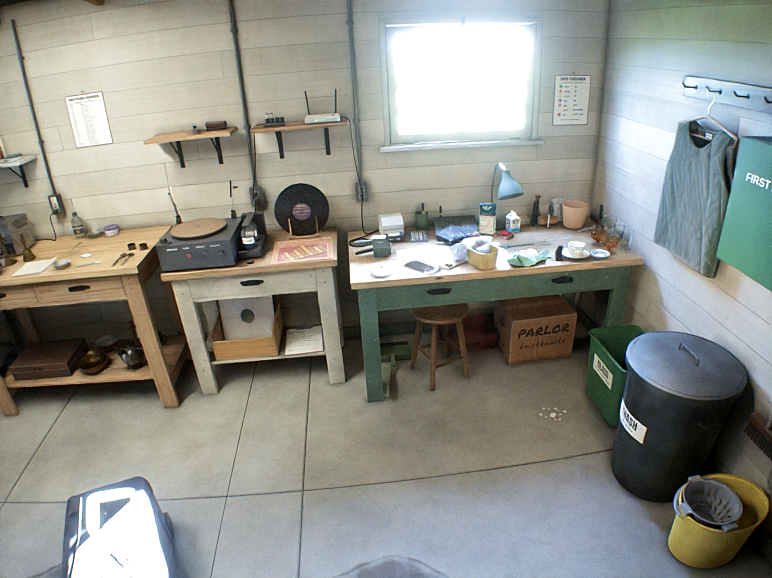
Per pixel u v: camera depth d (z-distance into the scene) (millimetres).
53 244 2592
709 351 1870
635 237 2566
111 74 2382
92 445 2395
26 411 2631
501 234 2763
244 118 2563
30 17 2185
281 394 2767
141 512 1615
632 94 2427
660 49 2132
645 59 2265
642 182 2443
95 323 3012
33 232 2695
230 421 2568
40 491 2096
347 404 2672
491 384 2775
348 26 2423
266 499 2099
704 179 1852
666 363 1817
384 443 2396
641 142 2407
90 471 2230
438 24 2536
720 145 1738
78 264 2297
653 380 1751
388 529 1946
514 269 2365
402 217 2939
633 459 1957
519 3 2465
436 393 2727
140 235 2632
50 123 2442
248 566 1796
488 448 2333
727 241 1666
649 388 1758
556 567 1742
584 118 2783
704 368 1769
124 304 2977
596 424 2431
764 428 1621
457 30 2507
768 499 1668
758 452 1732
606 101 2700
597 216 2972
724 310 1914
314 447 2385
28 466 2238
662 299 2364
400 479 2187
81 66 2339
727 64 1722
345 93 2585
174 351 2836
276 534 1933
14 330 2931
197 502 2080
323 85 2553
